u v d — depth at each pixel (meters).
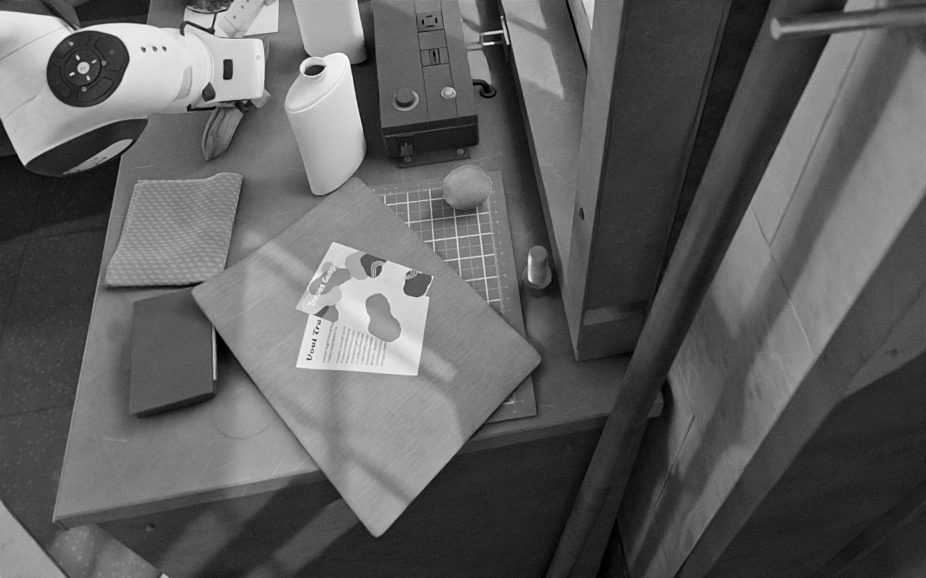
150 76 0.764
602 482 0.734
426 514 0.913
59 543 1.515
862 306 0.412
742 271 0.573
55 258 1.906
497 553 1.101
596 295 0.699
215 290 0.843
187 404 0.783
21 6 0.792
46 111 0.752
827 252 0.443
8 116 0.777
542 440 0.806
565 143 0.938
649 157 0.562
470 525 0.978
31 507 1.555
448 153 0.983
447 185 0.908
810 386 0.484
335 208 0.926
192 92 0.843
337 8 1.006
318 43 1.059
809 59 0.339
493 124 1.017
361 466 0.745
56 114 0.748
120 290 0.864
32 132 0.765
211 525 0.809
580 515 0.819
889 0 0.350
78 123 0.757
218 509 0.780
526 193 0.949
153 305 0.835
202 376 0.787
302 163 0.975
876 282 0.396
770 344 0.538
